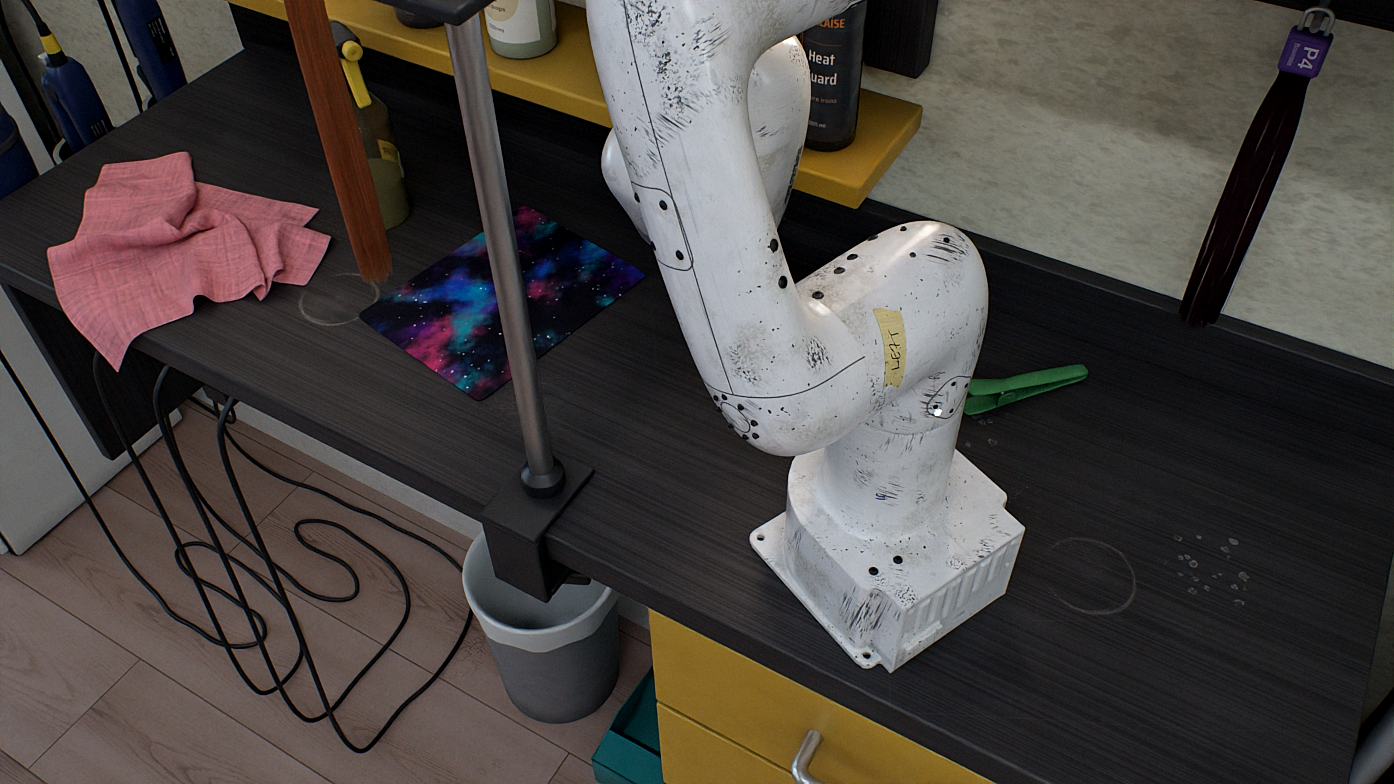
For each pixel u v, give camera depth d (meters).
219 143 1.171
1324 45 0.686
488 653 1.702
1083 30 0.802
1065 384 0.912
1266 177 0.763
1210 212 0.840
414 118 1.197
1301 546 0.804
